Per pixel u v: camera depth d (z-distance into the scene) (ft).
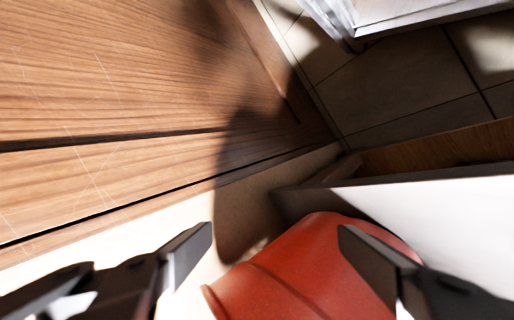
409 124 1.393
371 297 0.264
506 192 0.271
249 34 1.454
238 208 0.705
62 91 0.508
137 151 0.547
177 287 0.180
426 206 0.360
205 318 0.490
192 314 0.474
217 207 0.646
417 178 0.363
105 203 0.450
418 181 0.352
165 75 0.770
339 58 1.536
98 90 0.571
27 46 0.495
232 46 1.254
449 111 1.203
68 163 0.434
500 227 0.294
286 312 0.233
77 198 0.420
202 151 0.705
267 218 0.786
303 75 1.848
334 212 0.543
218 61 1.071
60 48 0.547
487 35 0.969
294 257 0.354
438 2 0.804
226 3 1.445
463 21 1.003
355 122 1.683
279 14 1.739
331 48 1.546
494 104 1.056
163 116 0.687
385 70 1.349
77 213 0.411
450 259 0.373
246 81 1.195
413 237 0.410
